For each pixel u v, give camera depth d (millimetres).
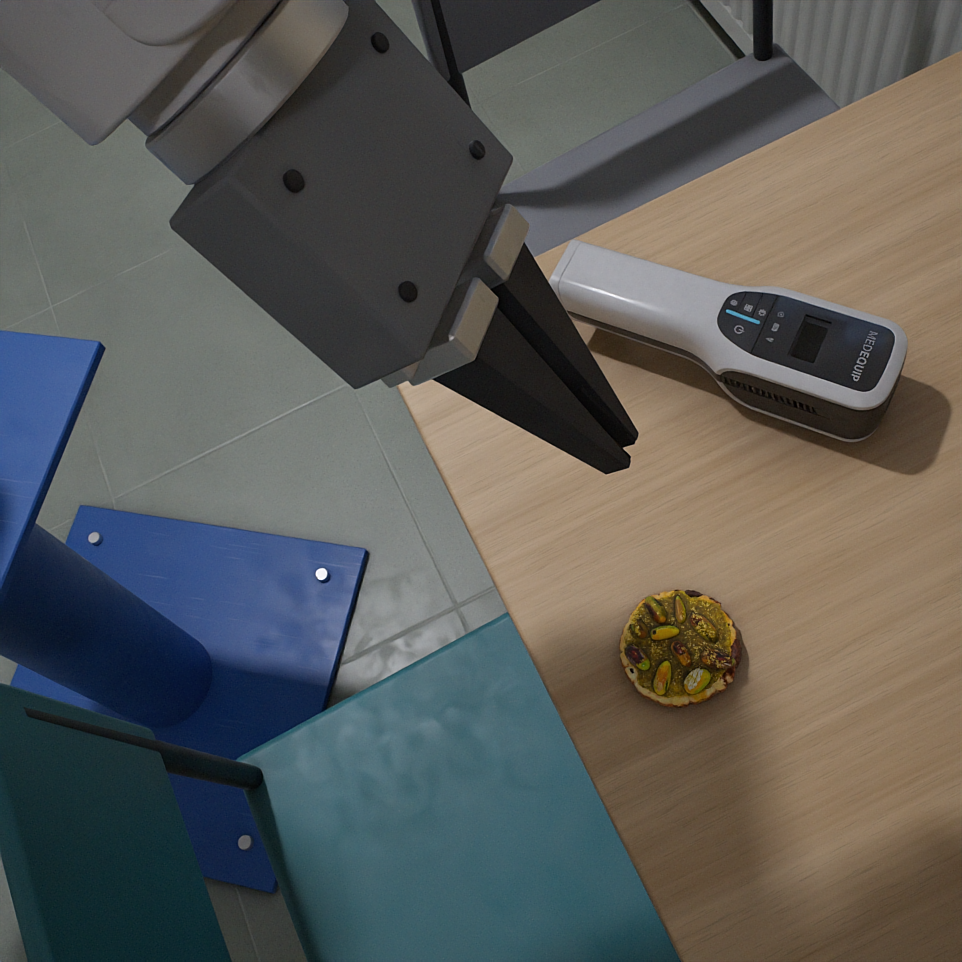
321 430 1610
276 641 1465
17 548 862
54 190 1914
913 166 749
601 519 677
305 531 1543
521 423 363
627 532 670
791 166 766
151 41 255
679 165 1138
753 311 656
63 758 655
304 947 872
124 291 1788
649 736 616
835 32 1327
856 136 768
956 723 591
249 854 1350
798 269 729
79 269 1825
